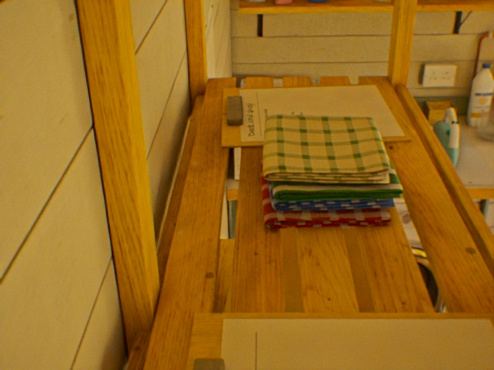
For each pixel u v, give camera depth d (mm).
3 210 298
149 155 681
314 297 557
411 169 767
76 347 413
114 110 446
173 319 536
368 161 655
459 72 2494
